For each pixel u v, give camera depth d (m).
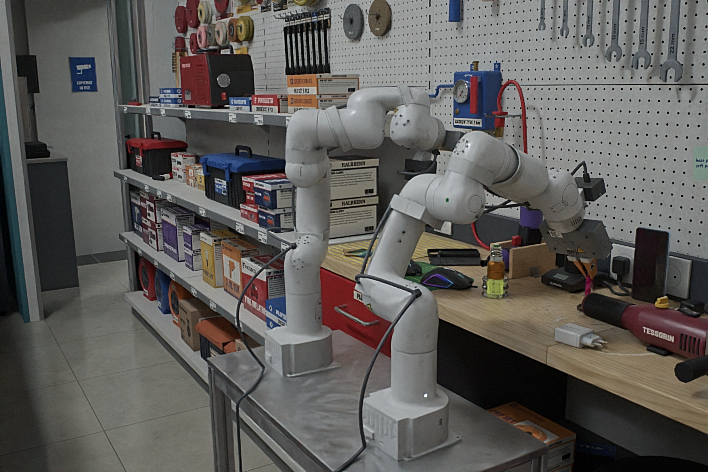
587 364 1.193
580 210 1.347
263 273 2.551
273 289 2.559
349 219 2.212
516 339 1.338
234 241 2.937
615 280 1.650
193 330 3.341
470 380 1.676
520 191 1.269
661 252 1.470
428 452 1.203
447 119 2.160
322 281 2.008
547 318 1.422
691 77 1.451
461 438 1.248
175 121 4.495
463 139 1.209
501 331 1.372
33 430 2.886
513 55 1.885
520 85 2.001
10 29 3.915
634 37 1.557
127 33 4.404
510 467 1.187
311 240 1.581
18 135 4.039
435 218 1.259
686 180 1.492
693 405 1.026
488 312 1.466
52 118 5.665
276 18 2.958
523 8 1.832
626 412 1.706
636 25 1.548
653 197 1.568
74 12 5.605
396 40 2.337
